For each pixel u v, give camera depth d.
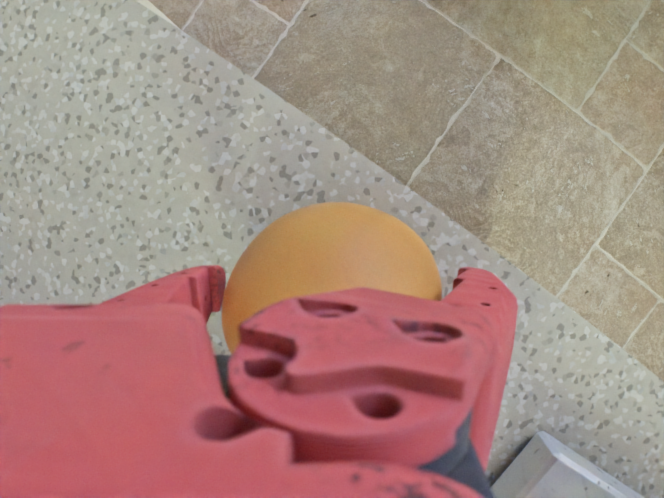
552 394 0.135
